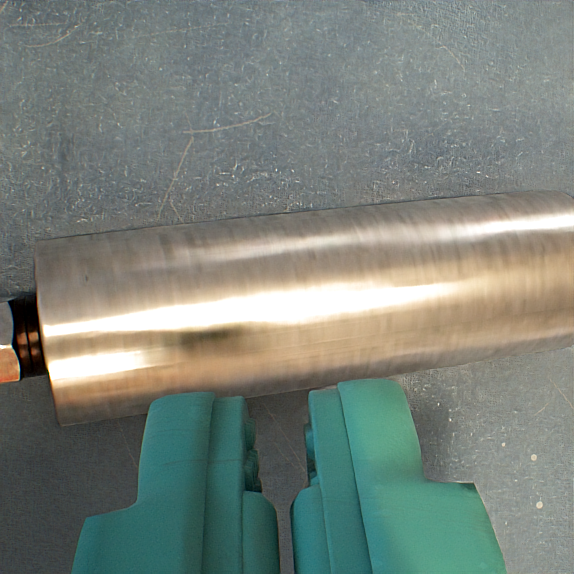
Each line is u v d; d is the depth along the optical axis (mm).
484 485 191
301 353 147
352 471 87
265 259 145
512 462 193
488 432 191
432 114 183
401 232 155
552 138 193
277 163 171
